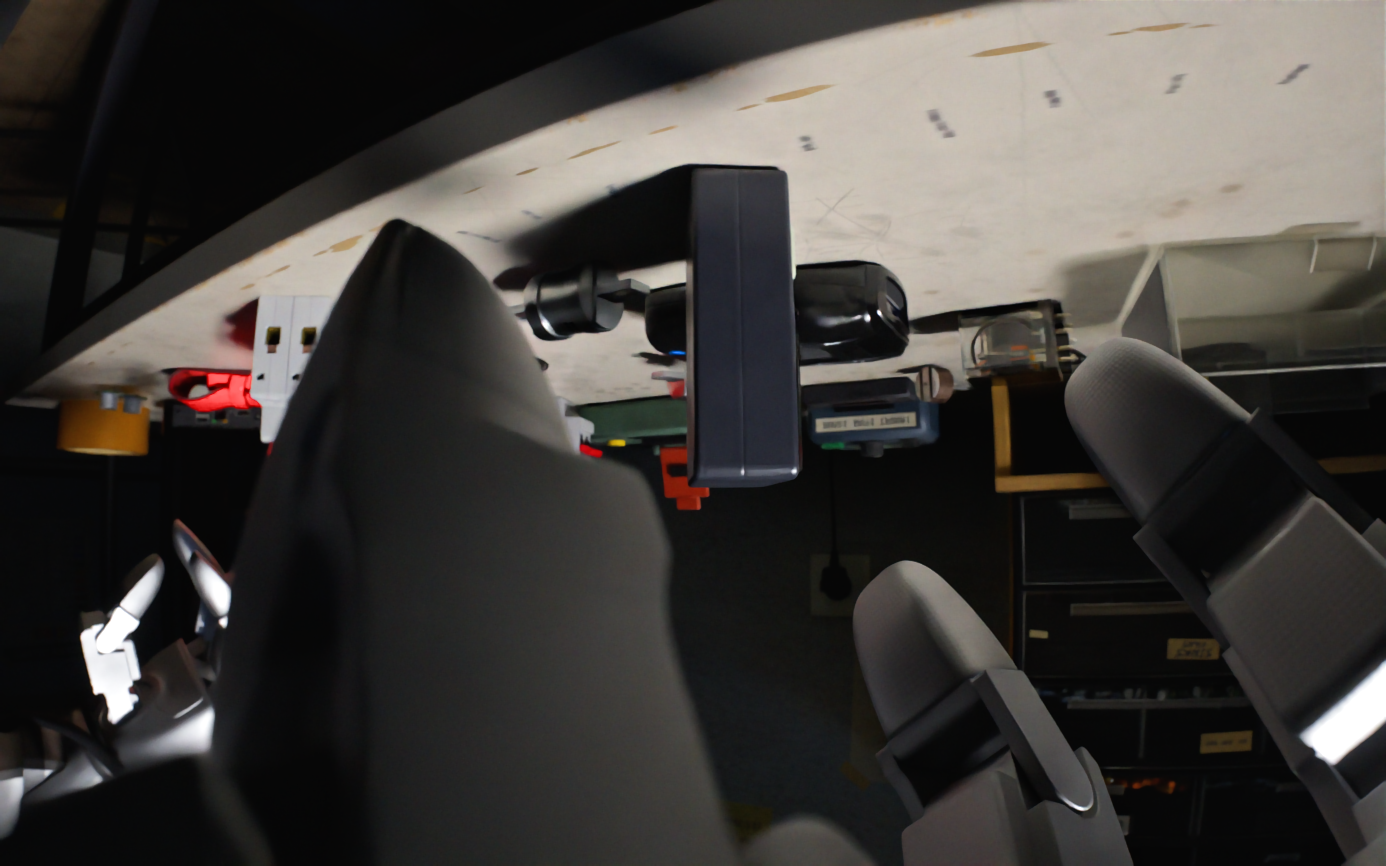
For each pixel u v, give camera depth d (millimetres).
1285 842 398
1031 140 177
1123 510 620
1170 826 471
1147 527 90
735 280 193
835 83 156
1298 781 407
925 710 109
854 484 912
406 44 894
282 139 1425
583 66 174
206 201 1679
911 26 134
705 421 188
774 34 148
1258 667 63
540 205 225
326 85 1242
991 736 111
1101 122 163
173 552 1869
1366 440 615
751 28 151
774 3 149
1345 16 101
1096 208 218
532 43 238
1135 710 523
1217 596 73
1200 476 85
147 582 294
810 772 899
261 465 1900
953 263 281
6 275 1468
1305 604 61
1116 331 384
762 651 949
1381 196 175
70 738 264
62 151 1268
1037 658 591
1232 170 179
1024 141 178
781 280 194
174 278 296
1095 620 622
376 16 785
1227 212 209
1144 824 485
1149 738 536
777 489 962
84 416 550
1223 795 504
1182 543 89
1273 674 60
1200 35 121
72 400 549
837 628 904
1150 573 548
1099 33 127
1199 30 119
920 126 175
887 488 891
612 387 574
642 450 1069
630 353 451
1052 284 303
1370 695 52
